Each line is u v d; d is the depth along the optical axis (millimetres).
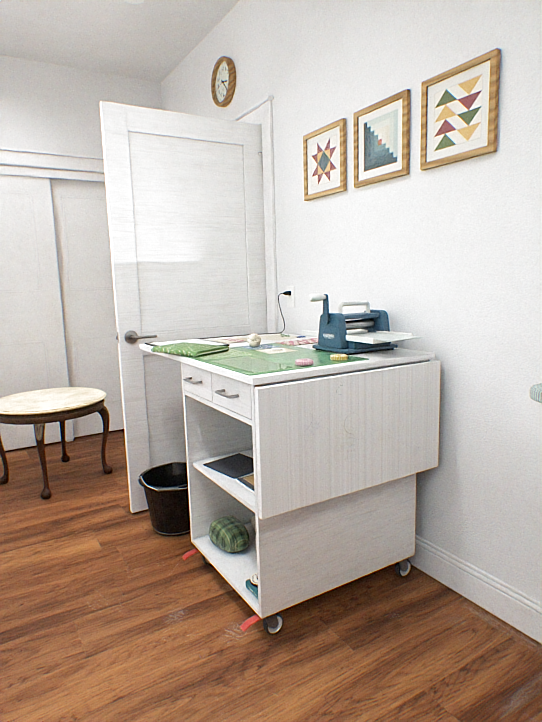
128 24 3061
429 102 1797
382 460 1737
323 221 2405
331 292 2409
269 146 2702
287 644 1673
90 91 3715
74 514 2678
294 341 2279
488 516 1783
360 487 1698
